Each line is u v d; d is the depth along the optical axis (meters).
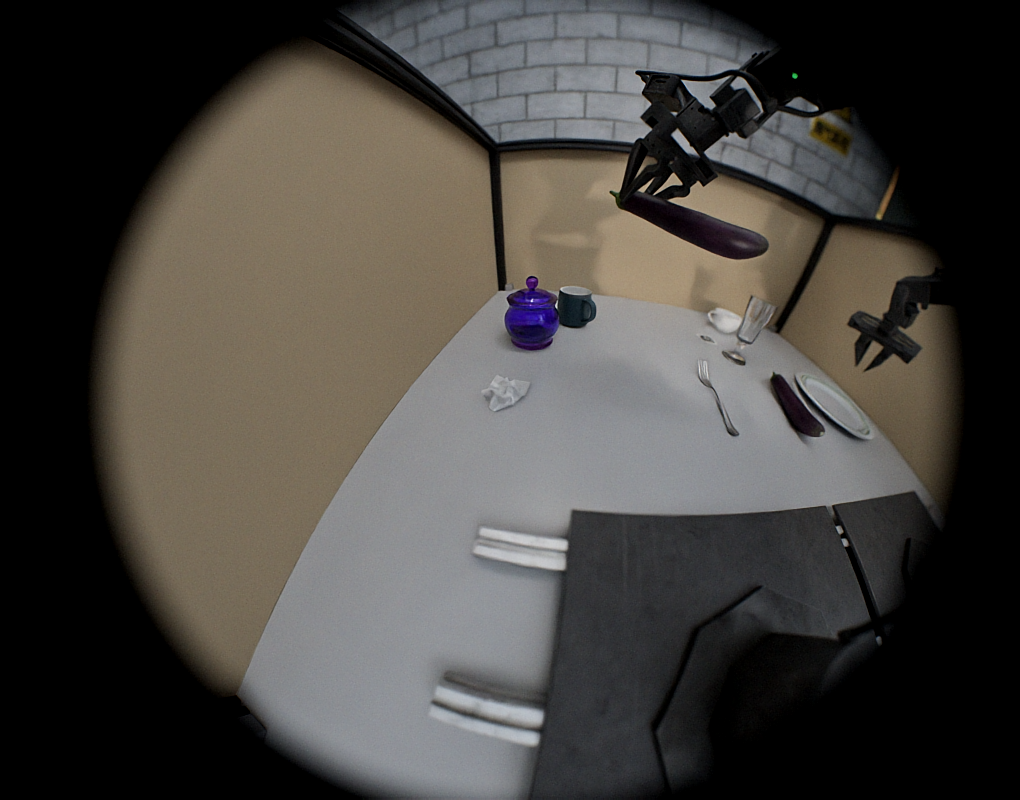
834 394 0.333
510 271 0.795
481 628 0.138
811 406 0.320
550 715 0.069
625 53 0.220
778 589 0.101
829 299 0.390
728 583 0.120
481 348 0.484
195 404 0.076
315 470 0.198
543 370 0.417
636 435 0.298
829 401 0.320
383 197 0.219
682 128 0.101
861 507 0.118
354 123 0.124
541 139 0.428
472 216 0.494
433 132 0.247
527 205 0.608
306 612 0.118
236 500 0.104
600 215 0.591
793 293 0.531
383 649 0.112
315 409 0.199
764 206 0.392
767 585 0.107
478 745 0.060
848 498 0.157
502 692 0.092
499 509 0.227
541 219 0.637
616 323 0.588
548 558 0.164
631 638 0.106
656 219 0.208
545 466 0.268
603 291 0.785
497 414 0.335
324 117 0.092
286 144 0.079
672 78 0.086
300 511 0.172
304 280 0.158
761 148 0.292
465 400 0.359
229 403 0.105
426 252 0.356
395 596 0.151
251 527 0.113
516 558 0.165
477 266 0.599
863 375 0.293
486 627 0.138
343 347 0.230
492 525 0.213
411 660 0.109
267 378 0.139
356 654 0.102
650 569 0.144
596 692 0.079
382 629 0.125
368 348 0.274
